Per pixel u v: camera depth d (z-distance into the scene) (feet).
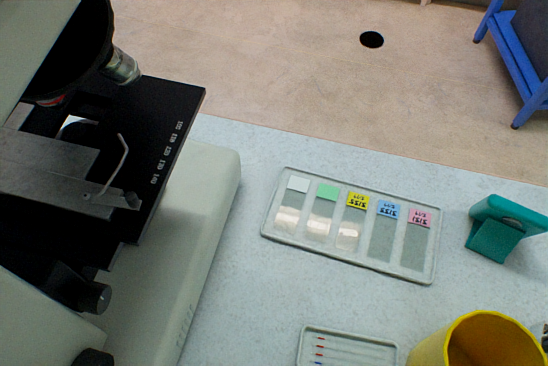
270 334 1.482
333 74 5.507
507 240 1.551
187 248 1.419
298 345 1.437
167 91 1.174
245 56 5.655
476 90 5.387
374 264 1.597
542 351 1.100
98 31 0.884
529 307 1.532
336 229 1.665
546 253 1.632
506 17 5.326
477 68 5.570
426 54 5.689
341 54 5.681
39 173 1.019
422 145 4.975
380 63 5.605
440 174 1.801
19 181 1.008
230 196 1.609
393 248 1.628
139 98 1.161
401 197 1.723
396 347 1.434
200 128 1.911
